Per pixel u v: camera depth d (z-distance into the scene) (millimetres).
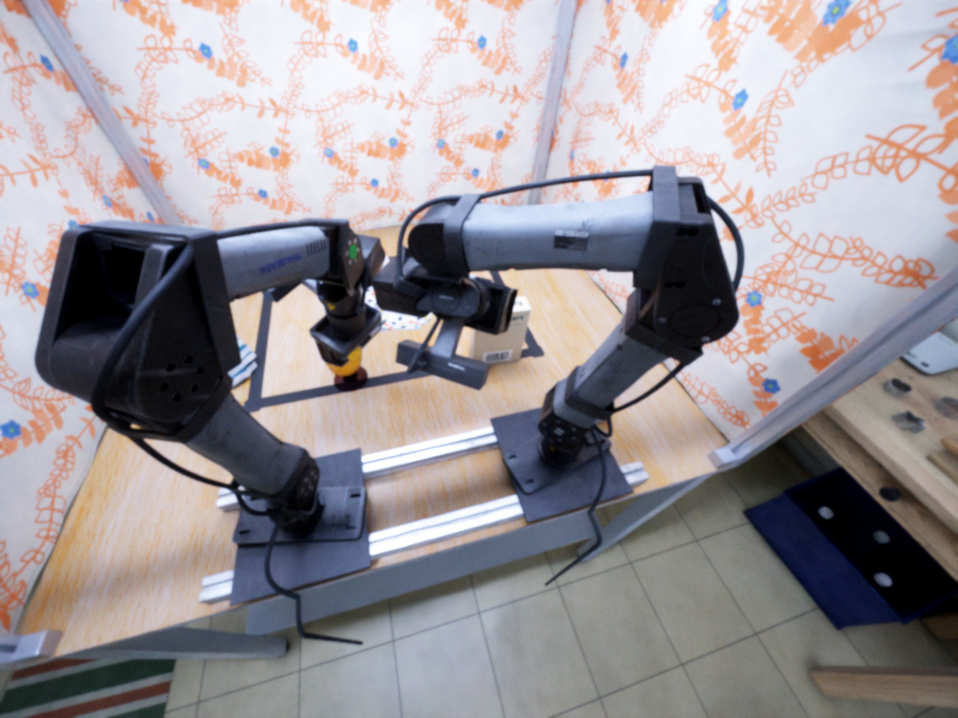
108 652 536
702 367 697
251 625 992
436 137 1022
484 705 1052
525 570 1292
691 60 600
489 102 989
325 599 1036
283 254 337
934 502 748
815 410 499
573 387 453
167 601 488
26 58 636
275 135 919
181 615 478
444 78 923
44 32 670
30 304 563
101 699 1041
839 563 1136
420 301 420
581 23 849
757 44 501
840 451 935
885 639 1161
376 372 767
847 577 1121
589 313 904
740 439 603
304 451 441
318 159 985
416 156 1042
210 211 1011
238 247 288
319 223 347
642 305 345
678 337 313
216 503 578
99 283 252
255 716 1029
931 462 798
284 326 858
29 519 506
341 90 883
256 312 891
